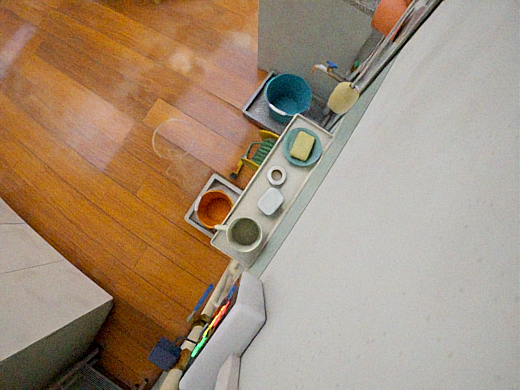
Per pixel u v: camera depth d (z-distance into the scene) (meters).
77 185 1.716
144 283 1.674
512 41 0.116
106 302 1.499
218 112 1.745
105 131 1.739
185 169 1.721
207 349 0.265
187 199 1.709
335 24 1.023
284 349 0.183
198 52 1.775
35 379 1.036
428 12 0.412
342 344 0.123
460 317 0.070
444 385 0.060
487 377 0.050
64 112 1.750
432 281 0.093
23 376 0.902
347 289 0.157
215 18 1.793
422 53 0.321
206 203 1.643
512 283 0.059
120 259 1.684
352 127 0.565
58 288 1.291
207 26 1.788
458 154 0.124
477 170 0.102
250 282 0.375
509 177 0.081
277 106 1.705
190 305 1.665
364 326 0.116
